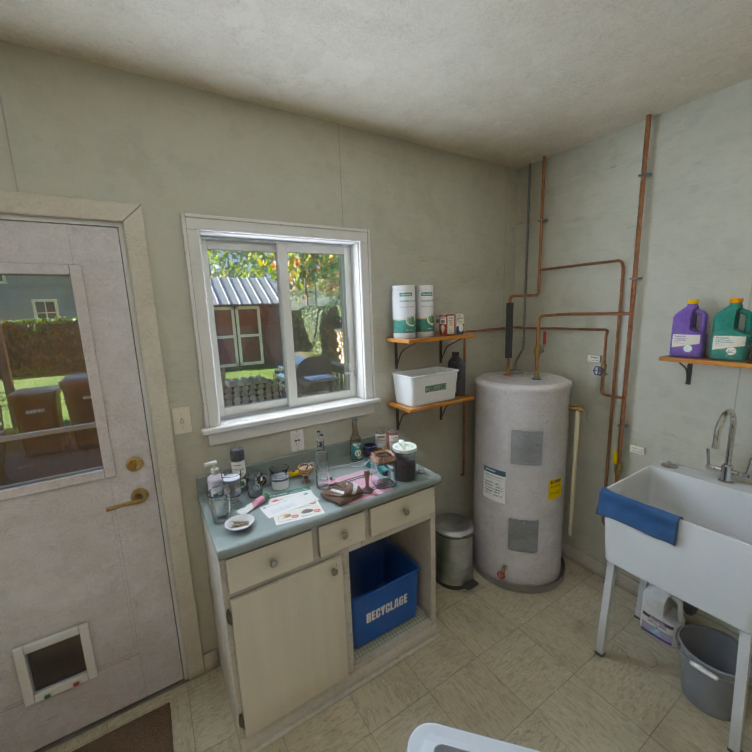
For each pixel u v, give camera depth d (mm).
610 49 1330
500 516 2222
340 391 2085
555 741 1466
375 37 1230
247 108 1579
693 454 1857
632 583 2169
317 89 1508
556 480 2143
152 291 1473
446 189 2187
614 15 1171
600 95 1626
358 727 1540
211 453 1688
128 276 1439
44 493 1394
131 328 1468
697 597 1426
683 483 1793
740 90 1566
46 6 1063
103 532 1513
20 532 1373
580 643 1882
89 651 1529
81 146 1318
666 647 1844
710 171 1676
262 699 1449
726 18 1201
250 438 1773
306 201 1763
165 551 1685
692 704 1582
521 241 2522
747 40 1308
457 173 2214
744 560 1285
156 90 1408
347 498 1554
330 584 1545
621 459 2149
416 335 2093
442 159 2144
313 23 1161
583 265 2152
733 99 1587
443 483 2499
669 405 1918
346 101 1602
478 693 1657
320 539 1491
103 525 1510
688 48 1339
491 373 2439
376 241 1989
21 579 1395
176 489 1616
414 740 831
